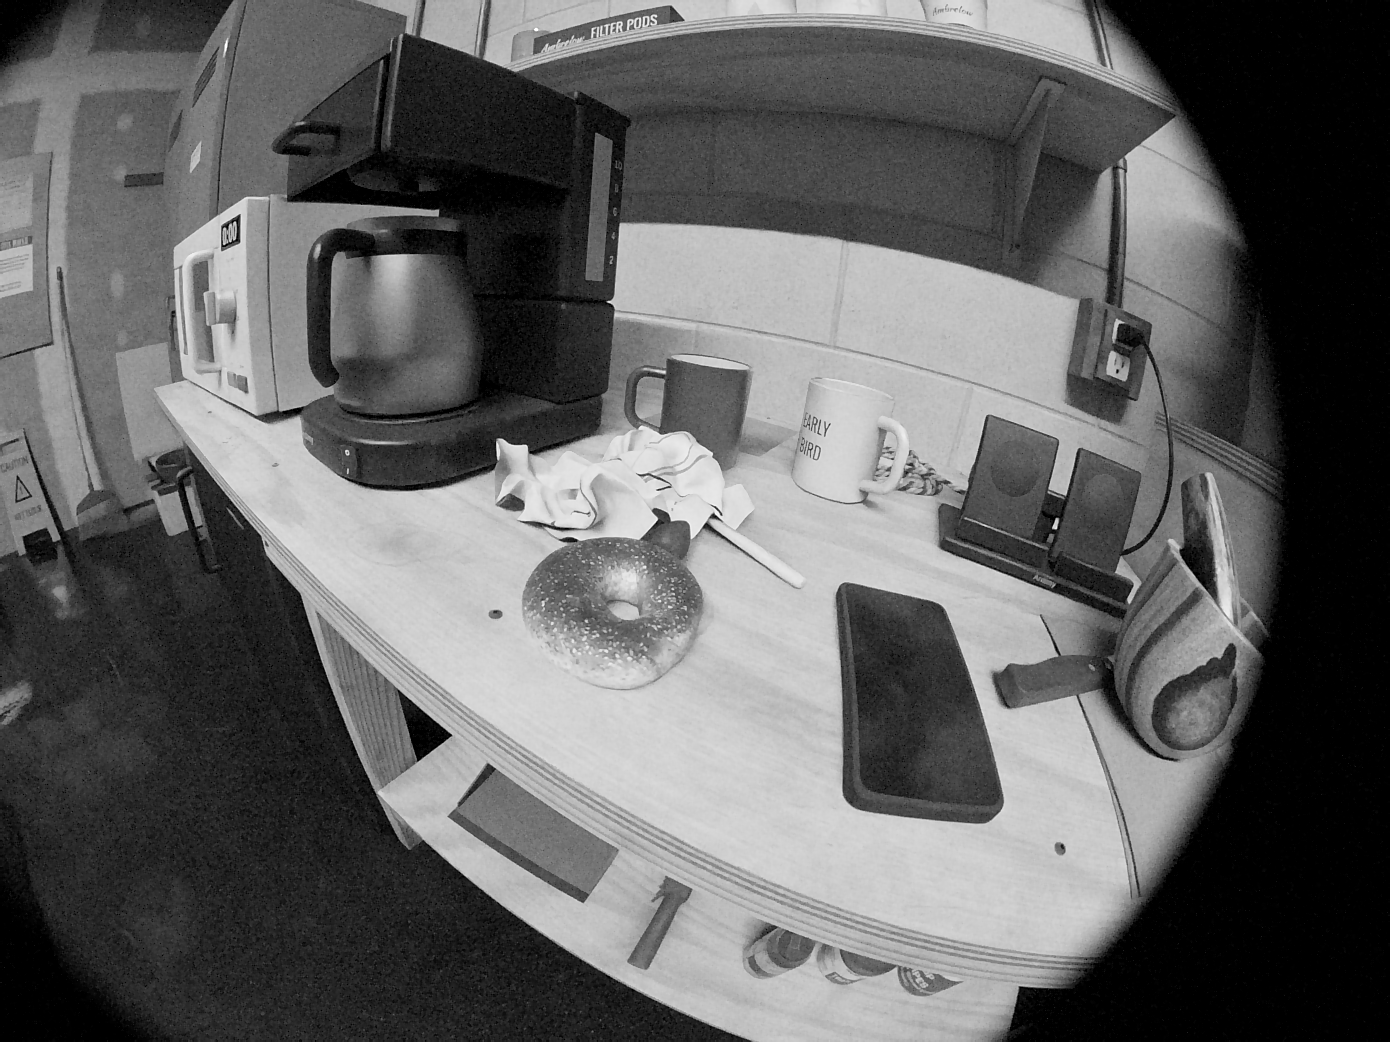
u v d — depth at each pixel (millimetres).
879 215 468
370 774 645
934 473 428
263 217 387
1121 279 268
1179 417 257
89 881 389
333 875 667
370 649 299
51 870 344
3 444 1183
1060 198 301
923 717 148
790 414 630
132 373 1758
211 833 658
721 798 135
